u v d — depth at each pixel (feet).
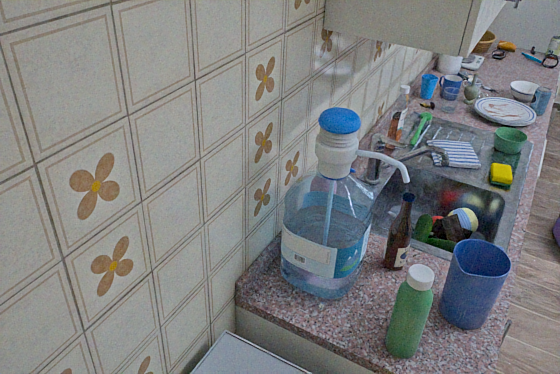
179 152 2.644
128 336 2.765
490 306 3.622
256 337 4.060
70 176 2.020
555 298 8.032
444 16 3.320
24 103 1.728
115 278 2.495
